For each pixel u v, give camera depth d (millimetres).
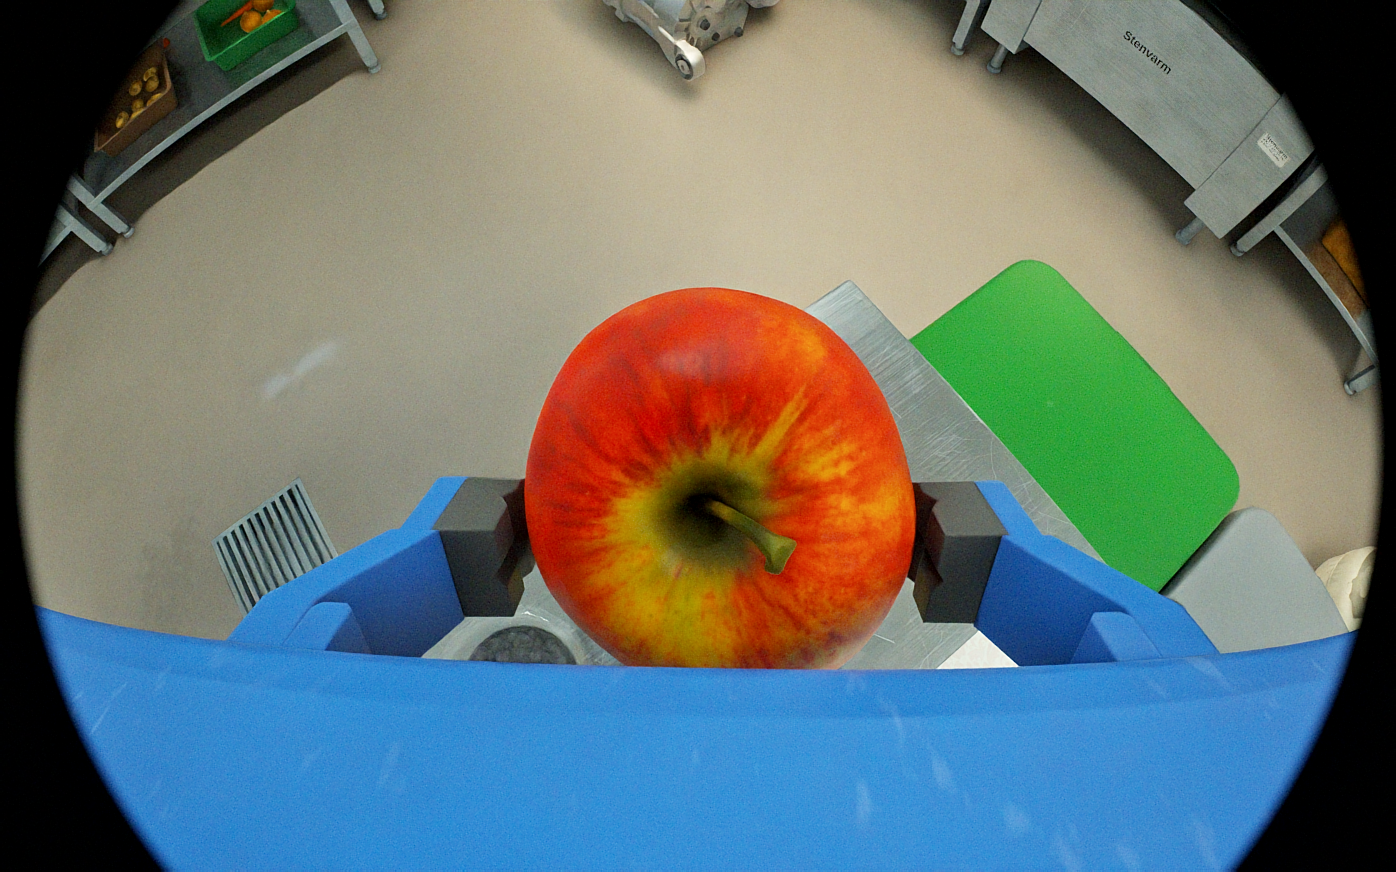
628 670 53
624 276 1421
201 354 1383
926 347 675
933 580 90
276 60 1447
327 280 1436
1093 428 643
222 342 1391
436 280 1427
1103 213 1466
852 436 77
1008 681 51
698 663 78
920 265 1419
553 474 82
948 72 1616
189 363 1377
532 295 1409
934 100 1581
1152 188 1494
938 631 318
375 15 1724
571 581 83
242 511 1262
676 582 79
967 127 1551
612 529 80
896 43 1652
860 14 1691
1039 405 652
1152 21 1121
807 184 1494
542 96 1602
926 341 677
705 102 1583
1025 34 1419
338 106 1619
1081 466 630
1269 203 1490
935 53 1640
